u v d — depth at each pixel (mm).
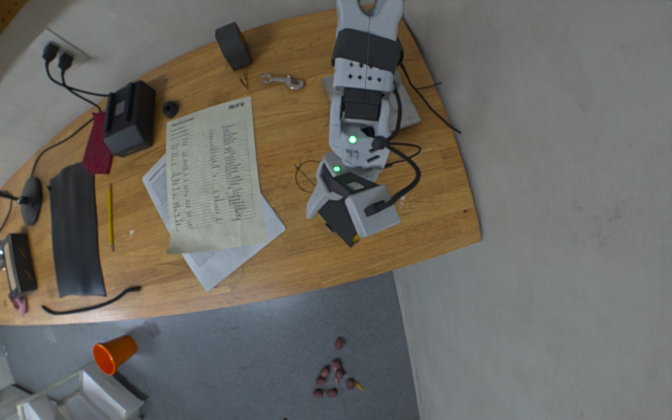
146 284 365
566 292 203
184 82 381
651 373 75
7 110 220
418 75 377
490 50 233
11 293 300
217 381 1230
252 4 337
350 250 366
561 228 205
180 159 372
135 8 238
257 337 1243
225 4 316
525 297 285
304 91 377
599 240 152
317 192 259
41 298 364
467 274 470
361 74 155
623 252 124
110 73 341
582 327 174
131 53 325
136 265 367
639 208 104
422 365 1007
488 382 405
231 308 1251
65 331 1242
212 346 1241
